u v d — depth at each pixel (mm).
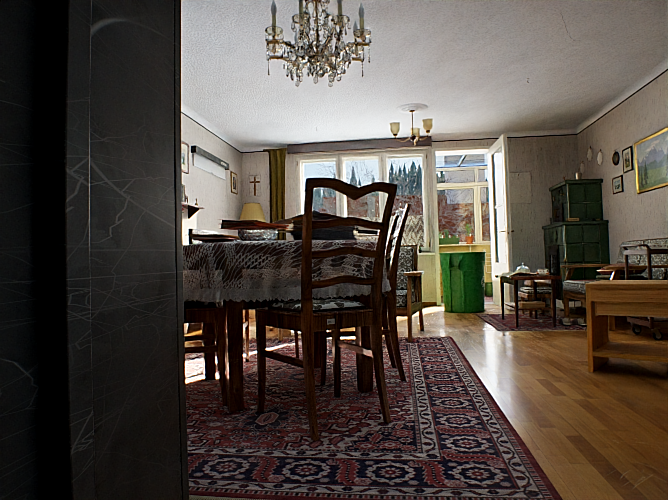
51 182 190
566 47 4270
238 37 3958
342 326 2023
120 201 248
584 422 1971
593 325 2843
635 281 2861
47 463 186
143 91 274
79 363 193
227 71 4661
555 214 6781
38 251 189
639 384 2506
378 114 6192
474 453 1689
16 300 176
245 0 3392
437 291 7318
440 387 2594
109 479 229
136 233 263
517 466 1566
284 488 1465
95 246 226
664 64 4617
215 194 6648
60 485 185
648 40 4121
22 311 179
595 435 1820
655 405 2142
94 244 225
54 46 191
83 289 198
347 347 2342
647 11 3614
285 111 5967
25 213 182
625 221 5668
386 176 7532
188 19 3629
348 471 1577
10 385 172
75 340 191
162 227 293
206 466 1639
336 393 2453
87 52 204
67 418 186
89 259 202
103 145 234
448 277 6250
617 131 5783
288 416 2172
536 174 7184
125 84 255
